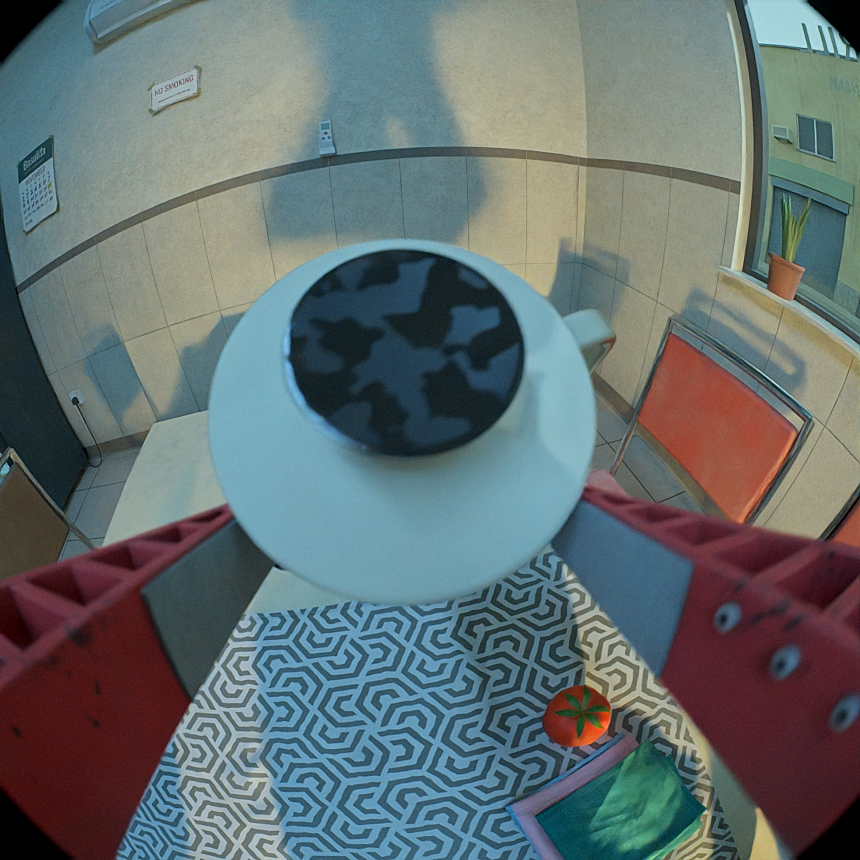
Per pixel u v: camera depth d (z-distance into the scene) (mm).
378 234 1517
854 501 290
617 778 178
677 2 398
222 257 1374
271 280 1510
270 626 328
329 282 66
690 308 1170
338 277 67
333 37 874
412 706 268
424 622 337
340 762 220
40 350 1204
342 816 175
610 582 65
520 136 1342
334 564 67
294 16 744
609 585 65
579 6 824
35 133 497
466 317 68
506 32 967
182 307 1440
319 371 61
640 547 55
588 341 103
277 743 228
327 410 58
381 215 1467
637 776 173
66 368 1340
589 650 296
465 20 908
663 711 226
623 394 1741
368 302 67
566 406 81
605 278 1657
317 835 154
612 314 1684
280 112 1056
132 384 1557
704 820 110
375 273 68
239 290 1490
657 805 141
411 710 264
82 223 979
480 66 1087
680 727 206
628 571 58
